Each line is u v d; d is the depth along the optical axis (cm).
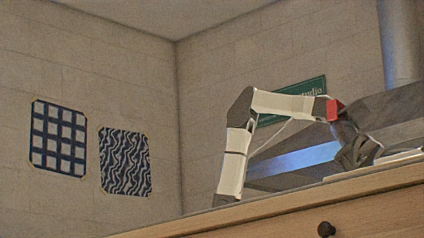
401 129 472.0
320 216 207.6
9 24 571.2
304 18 597.8
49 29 592.2
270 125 600.7
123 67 629.3
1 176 542.2
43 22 590.1
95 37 617.9
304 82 587.2
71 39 603.0
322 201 205.4
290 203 210.7
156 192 624.3
